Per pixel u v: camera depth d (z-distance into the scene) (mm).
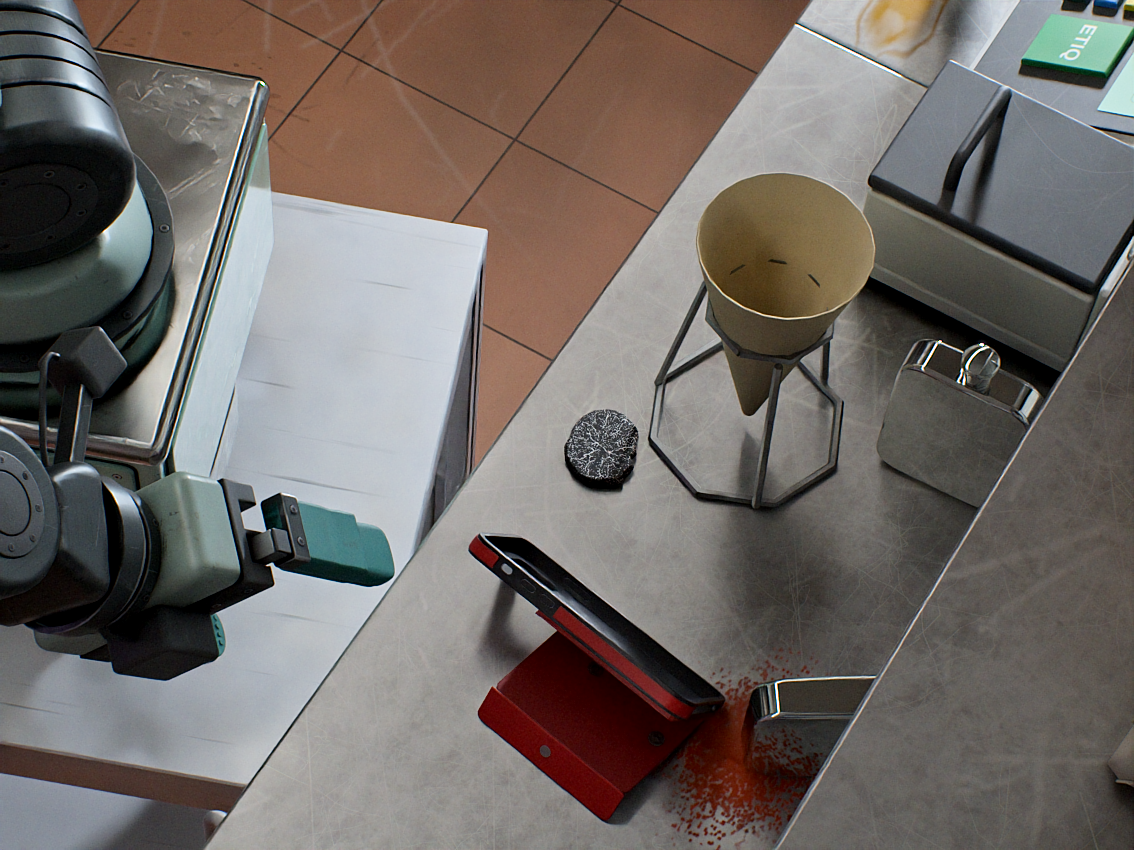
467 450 2091
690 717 1501
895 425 1597
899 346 1679
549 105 2864
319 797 1520
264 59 2873
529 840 1514
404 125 2842
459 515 1608
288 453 1815
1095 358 1043
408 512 1798
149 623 1223
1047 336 1643
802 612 1589
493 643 1570
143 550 1199
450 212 2793
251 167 1660
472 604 1581
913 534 1618
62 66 1431
